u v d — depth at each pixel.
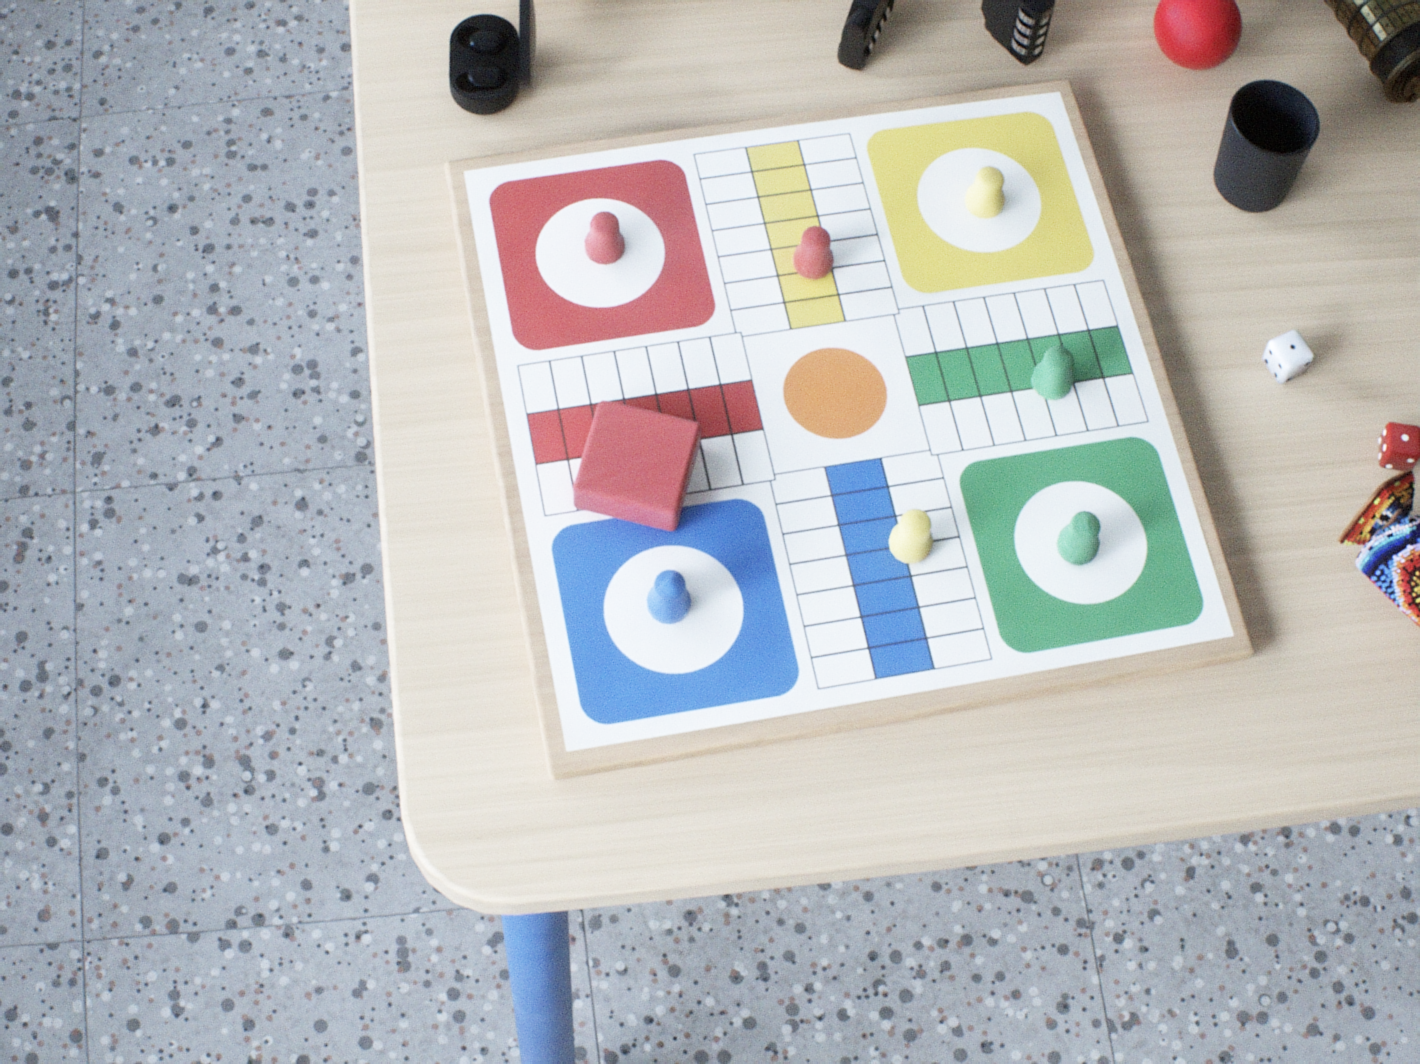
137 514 1.988
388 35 1.339
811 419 1.220
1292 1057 1.807
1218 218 1.301
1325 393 1.253
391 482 1.209
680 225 1.271
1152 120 1.330
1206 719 1.165
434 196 1.289
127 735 1.898
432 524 1.199
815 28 1.351
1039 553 1.190
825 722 1.145
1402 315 1.278
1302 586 1.200
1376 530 1.183
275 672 1.928
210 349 2.063
